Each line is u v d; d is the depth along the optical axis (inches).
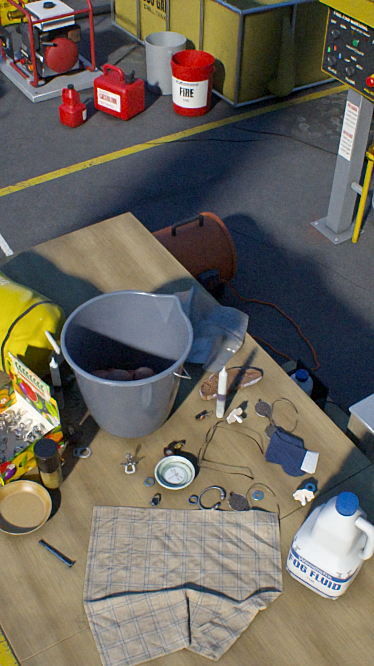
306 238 154.14
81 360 71.58
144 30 221.46
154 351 74.52
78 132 185.12
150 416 68.38
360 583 60.66
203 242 130.85
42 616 58.36
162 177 170.14
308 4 185.51
